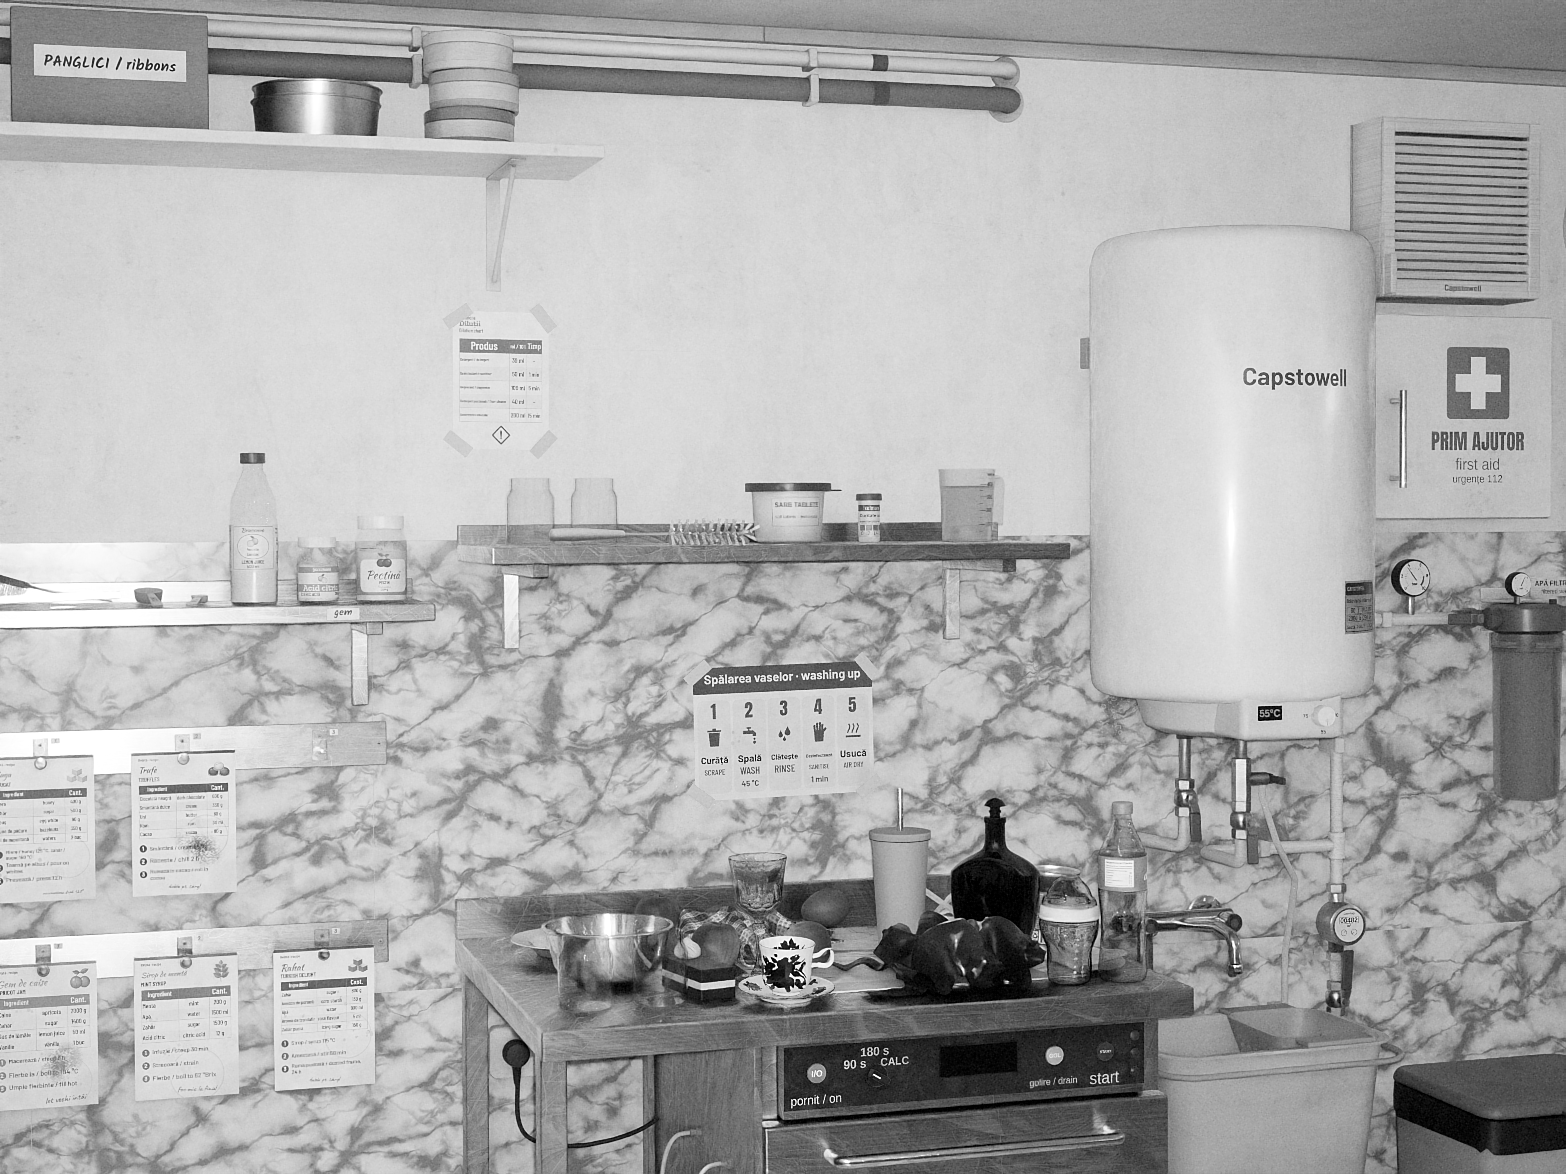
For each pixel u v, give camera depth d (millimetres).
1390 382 3932
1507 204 4022
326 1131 3594
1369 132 3986
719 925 3361
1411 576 4034
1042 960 3263
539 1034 2985
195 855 3493
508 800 3660
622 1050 3004
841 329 3796
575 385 3675
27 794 3423
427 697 3620
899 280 3822
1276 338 3506
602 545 3459
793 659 3786
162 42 3267
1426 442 3955
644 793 3722
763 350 3760
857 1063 3162
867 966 3374
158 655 3504
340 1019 3561
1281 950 4050
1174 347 3540
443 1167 3647
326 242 3560
